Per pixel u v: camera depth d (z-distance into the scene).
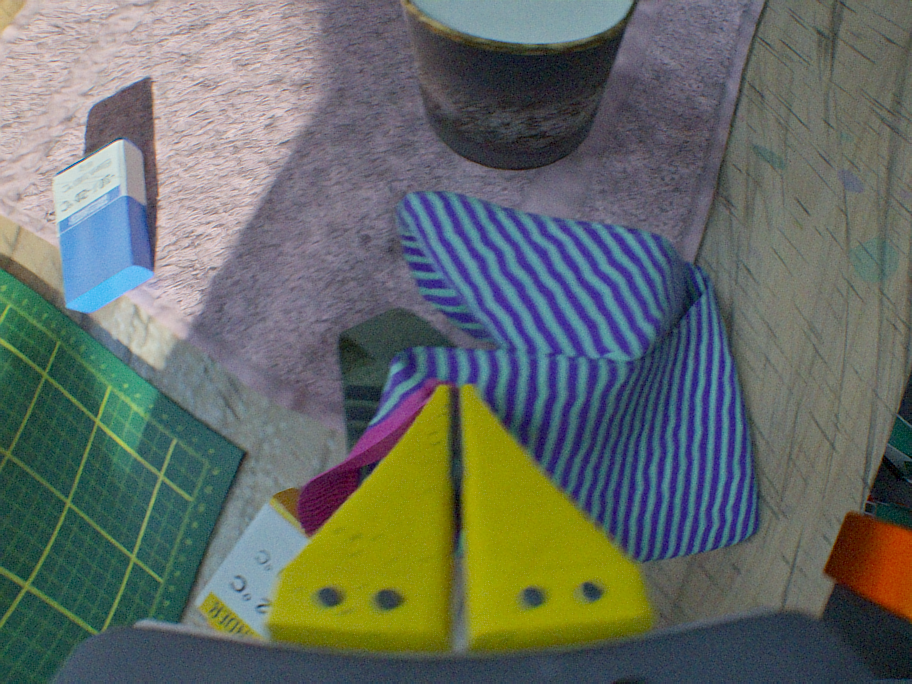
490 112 0.157
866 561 0.090
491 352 0.148
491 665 0.055
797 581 0.171
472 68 0.135
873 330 0.185
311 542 0.081
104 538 0.187
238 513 0.189
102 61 0.225
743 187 0.198
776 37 0.209
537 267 0.152
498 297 0.153
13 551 0.188
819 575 0.171
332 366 0.188
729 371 0.173
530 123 0.161
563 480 0.173
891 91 0.201
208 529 0.185
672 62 0.204
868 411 0.180
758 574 0.173
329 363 0.187
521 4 0.127
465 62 0.133
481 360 0.148
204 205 0.205
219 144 0.209
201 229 0.203
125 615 0.181
